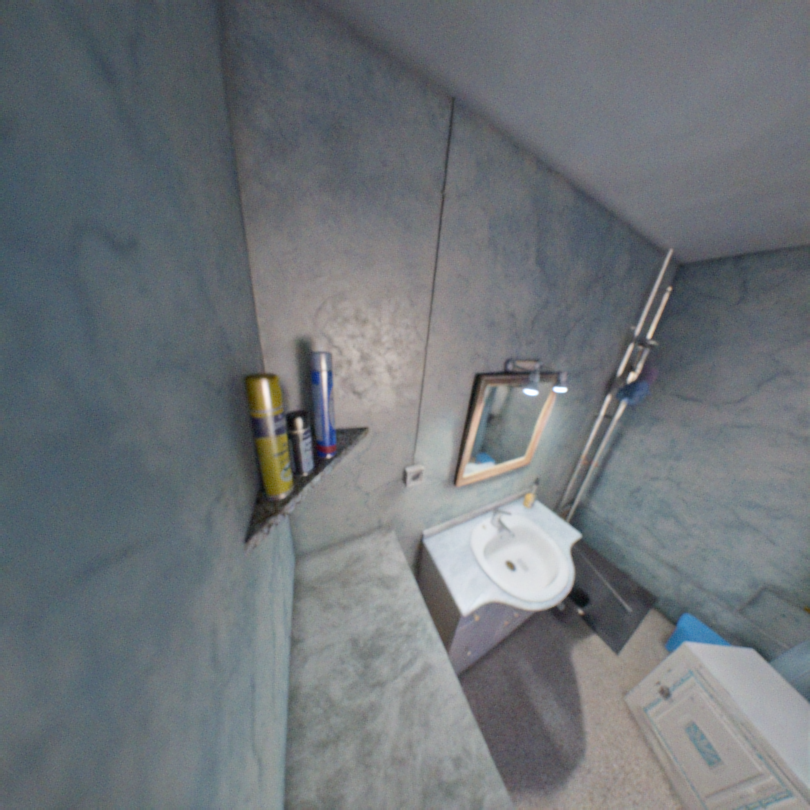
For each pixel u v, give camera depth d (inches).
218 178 11.79
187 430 7.63
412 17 14.45
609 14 13.39
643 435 59.48
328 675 20.00
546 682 44.49
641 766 35.02
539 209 28.09
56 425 3.67
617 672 46.36
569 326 39.87
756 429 43.15
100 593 4.15
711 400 48.34
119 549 4.66
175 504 6.67
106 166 4.90
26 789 2.72
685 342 51.38
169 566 6.15
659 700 36.41
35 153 3.50
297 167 16.78
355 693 19.08
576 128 21.38
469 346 30.91
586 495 73.64
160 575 5.78
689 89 16.93
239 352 13.77
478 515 48.01
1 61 3.02
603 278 39.47
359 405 26.48
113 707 4.10
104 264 4.78
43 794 2.88
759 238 36.85
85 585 3.89
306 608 24.88
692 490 51.70
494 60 16.52
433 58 16.72
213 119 11.37
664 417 55.51
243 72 13.91
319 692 18.95
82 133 4.33
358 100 16.91
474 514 47.04
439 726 17.67
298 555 30.40
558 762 35.27
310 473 18.29
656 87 17.10
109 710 4.02
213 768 7.03
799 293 37.97
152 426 5.98
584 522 74.65
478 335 30.94
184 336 7.83
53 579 3.42
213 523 8.91
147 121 6.31
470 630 36.46
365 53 16.10
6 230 3.12
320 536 30.97
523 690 43.25
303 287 19.77
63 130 3.95
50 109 3.72
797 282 38.06
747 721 27.04
